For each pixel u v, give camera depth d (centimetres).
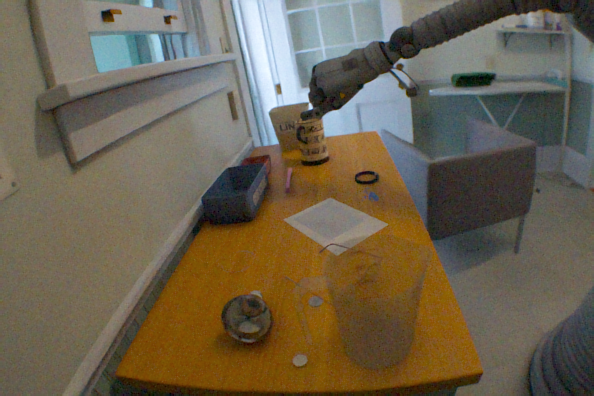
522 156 139.2
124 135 55.8
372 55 71.9
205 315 52.2
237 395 38.5
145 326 51.0
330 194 86.5
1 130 30.1
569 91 211.6
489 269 164.5
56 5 36.3
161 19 81.3
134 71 51.8
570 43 197.6
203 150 95.8
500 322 130.2
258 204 85.5
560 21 182.5
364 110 238.9
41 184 37.0
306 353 42.0
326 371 38.7
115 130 53.1
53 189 39.3
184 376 40.6
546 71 214.8
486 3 55.0
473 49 217.9
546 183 233.1
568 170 237.2
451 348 37.4
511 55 214.6
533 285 143.5
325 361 40.2
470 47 217.5
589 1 45.9
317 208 80.5
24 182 33.9
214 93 108.5
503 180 143.1
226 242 73.3
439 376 34.1
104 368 41.9
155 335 48.8
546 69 214.0
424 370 35.5
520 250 170.9
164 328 50.2
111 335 44.4
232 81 129.4
